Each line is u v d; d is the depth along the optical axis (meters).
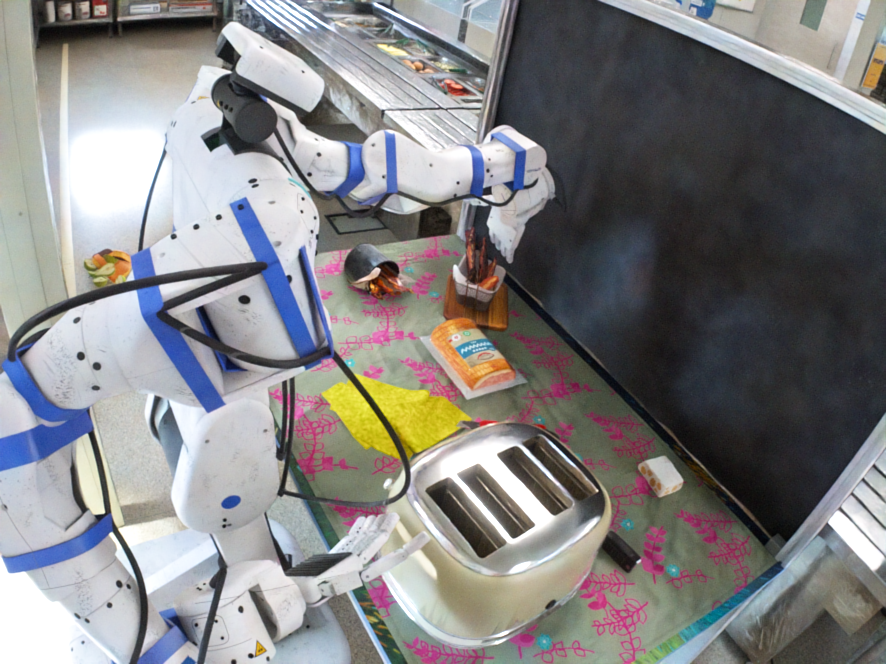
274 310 0.534
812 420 1.025
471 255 1.568
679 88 1.142
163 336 0.490
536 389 1.379
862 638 1.803
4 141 1.052
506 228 1.328
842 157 0.889
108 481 1.675
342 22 4.189
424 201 1.011
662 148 1.213
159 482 1.963
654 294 1.305
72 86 4.694
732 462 1.191
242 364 0.579
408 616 0.920
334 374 1.319
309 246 0.617
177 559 1.240
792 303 1.024
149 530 1.816
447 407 1.289
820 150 0.919
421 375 1.359
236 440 0.834
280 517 1.947
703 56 1.073
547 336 1.538
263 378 0.577
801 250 0.992
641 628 0.948
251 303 0.520
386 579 0.931
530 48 1.474
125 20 6.466
